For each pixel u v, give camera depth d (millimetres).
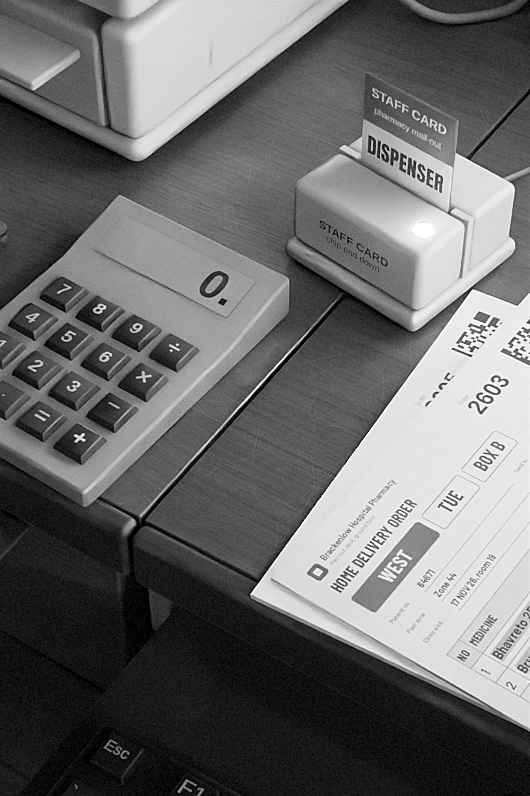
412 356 766
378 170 786
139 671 750
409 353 768
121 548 703
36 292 778
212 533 695
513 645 650
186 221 833
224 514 702
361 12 960
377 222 758
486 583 671
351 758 718
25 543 819
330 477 716
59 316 767
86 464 706
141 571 705
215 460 723
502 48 934
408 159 766
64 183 854
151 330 754
